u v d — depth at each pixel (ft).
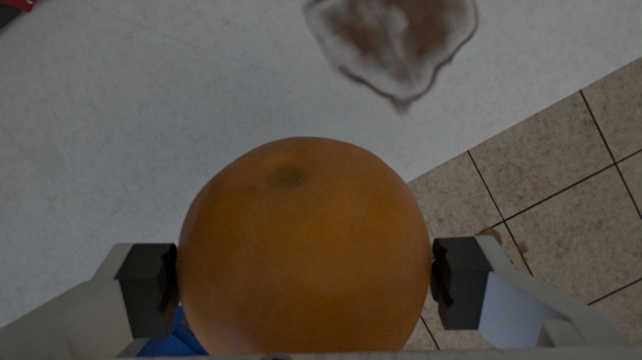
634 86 3.919
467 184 4.075
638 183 4.031
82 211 1.121
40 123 1.094
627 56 1.036
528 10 1.028
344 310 0.325
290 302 0.317
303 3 1.039
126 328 0.366
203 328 0.349
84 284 0.344
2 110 1.092
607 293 4.176
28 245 1.137
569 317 0.304
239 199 0.353
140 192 1.110
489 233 4.124
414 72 1.050
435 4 1.028
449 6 1.028
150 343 3.256
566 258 4.142
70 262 1.140
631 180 4.029
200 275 0.341
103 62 1.070
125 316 0.362
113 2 1.051
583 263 4.144
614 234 4.100
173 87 1.073
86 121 1.090
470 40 1.040
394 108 1.066
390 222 0.350
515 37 1.037
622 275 4.149
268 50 1.056
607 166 4.023
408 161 1.082
